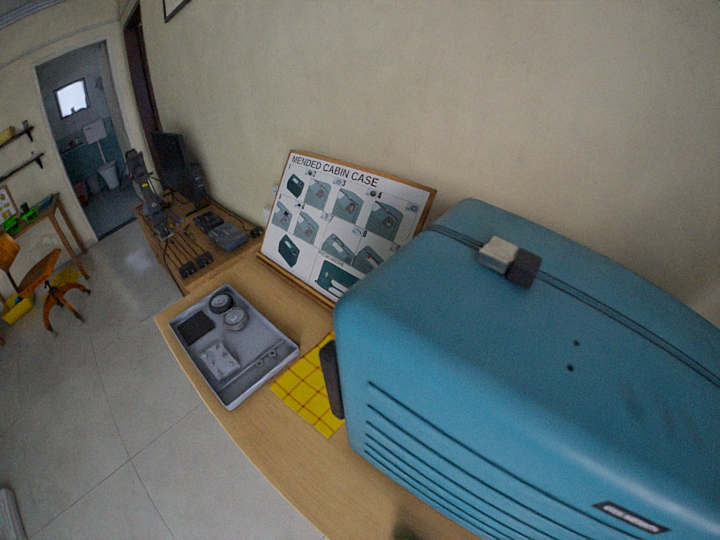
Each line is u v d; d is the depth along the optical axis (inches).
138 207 62.67
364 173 23.08
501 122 16.73
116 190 139.06
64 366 47.79
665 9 4.24
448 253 8.28
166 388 48.06
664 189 10.68
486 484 6.50
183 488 33.97
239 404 18.79
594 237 16.11
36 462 27.62
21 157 49.71
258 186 44.53
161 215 48.12
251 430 17.35
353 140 26.69
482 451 5.69
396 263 7.95
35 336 53.14
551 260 8.08
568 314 6.34
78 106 108.64
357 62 20.96
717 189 7.48
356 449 14.83
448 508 10.70
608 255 15.83
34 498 21.38
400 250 8.61
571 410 4.41
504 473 5.39
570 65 11.18
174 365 52.33
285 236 28.84
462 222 9.68
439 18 14.47
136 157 42.13
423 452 7.83
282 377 20.63
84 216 82.77
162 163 61.68
